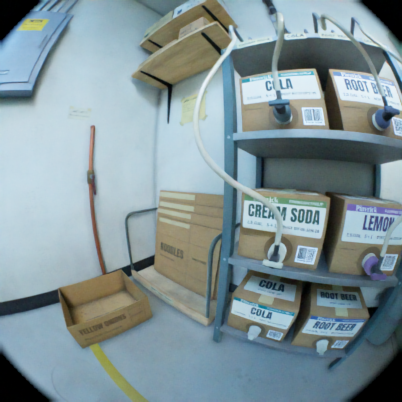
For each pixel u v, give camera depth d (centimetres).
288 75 29.4
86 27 38.8
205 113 85.2
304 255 33.0
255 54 35.4
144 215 111.8
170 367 35.4
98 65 61.4
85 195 74.3
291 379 22.0
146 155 108.4
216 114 81.2
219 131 81.4
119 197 93.8
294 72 28.2
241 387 24.6
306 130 28.4
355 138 21.1
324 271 29.7
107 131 80.6
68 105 55.5
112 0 36.4
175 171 103.6
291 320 34.1
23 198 42.3
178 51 61.1
